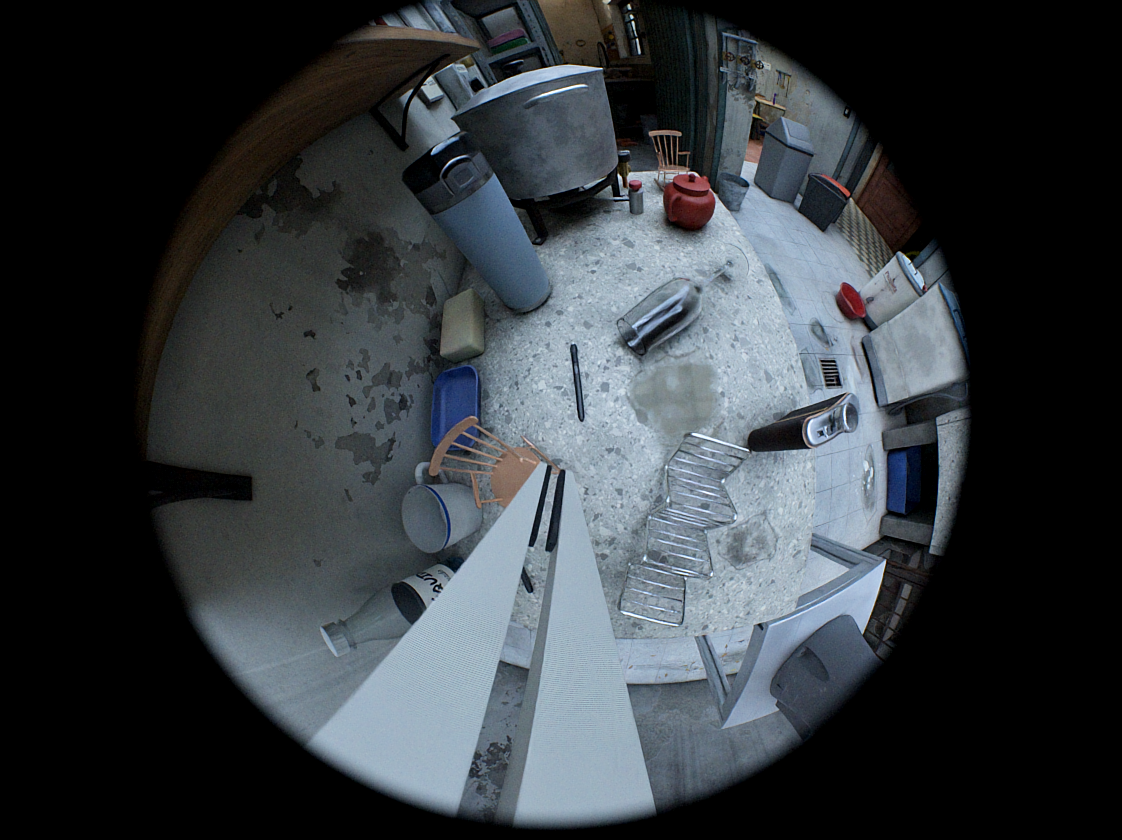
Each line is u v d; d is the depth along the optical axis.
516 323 0.340
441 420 0.336
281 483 0.116
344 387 0.202
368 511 0.213
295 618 0.072
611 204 0.345
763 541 0.175
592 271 0.320
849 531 0.469
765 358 0.218
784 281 0.895
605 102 0.134
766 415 0.207
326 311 0.170
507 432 0.306
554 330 0.317
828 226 0.719
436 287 0.354
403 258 0.272
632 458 0.252
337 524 0.168
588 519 0.252
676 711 0.386
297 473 0.136
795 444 0.125
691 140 0.863
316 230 0.128
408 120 0.171
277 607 0.061
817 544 0.289
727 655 0.563
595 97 0.120
